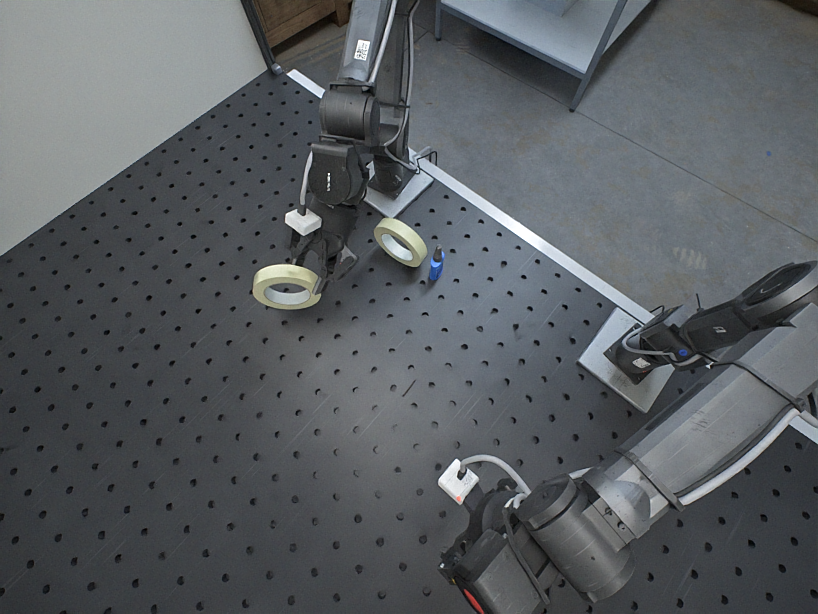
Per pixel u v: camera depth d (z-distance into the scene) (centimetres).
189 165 88.0
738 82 209.5
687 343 54.7
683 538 59.9
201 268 78.1
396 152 71.3
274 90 96.6
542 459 64.3
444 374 69.7
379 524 61.0
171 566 59.1
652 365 61.6
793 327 28.3
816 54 217.1
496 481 63.1
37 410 68.0
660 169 188.2
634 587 57.6
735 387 28.2
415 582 58.1
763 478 63.0
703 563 58.7
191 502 62.4
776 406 27.4
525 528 32.5
